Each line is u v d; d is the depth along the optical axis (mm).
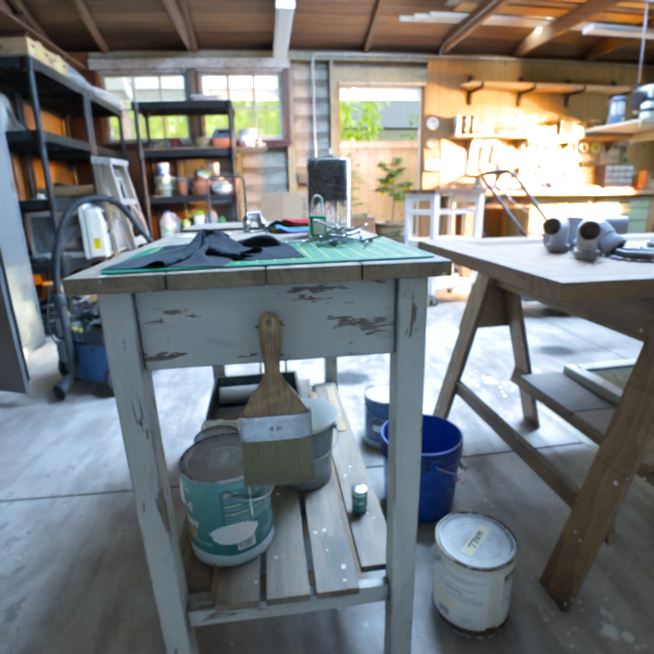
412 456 699
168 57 4307
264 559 1103
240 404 1461
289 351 634
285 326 623
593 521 906
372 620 937
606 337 2712
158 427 660
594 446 1555
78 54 4184
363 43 4514
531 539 1146
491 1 3526
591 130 3156
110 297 567
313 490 1024
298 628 924
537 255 1146
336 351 644
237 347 622
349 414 1850
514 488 1351
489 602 858
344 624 930
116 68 4249
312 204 907
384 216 8037
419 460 703
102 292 537
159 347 606
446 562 879
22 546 1156
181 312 597
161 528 674
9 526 1230
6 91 3242
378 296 629
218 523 784
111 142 4473
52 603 985
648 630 880
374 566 810
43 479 1448
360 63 4645
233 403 1449
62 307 1971
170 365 616
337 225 774
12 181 2609
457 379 1578
